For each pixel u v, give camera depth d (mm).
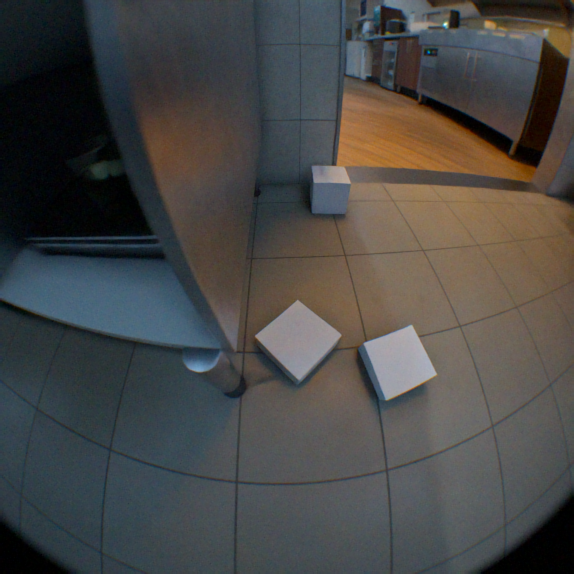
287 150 630
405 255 461
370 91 2465
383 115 1435
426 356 258
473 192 656
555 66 461
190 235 107
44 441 148
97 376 271
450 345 295
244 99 284
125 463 172
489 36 786
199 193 121
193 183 112
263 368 307
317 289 414
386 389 234
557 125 500
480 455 139
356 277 428
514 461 100
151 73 63
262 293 413
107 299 219
